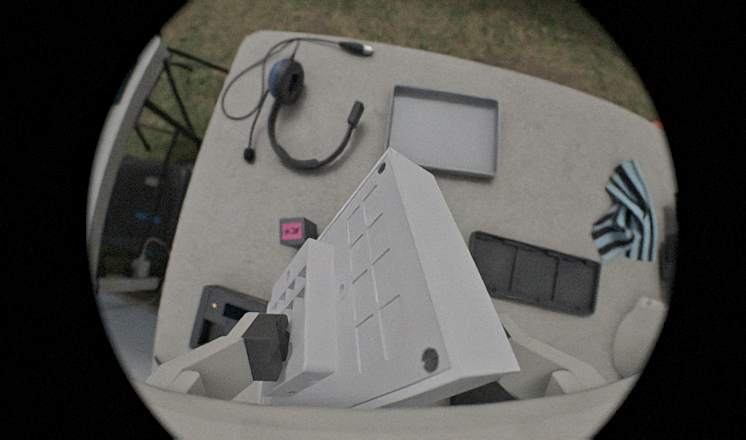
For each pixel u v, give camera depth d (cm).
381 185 10.1
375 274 8.6
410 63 48.8
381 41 131.4
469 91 48.2
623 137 47.8
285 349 9.1
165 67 78.5
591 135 47.5
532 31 135.7
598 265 42.5
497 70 49.1
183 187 100.5
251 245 43.3
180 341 40.7
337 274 10.7
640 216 41.9
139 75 48.2
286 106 47.1
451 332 5.4
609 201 45.6
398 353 6.4
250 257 43.0
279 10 136.1
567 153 46.8
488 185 45.5
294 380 8.6
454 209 44.8
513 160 46.3
